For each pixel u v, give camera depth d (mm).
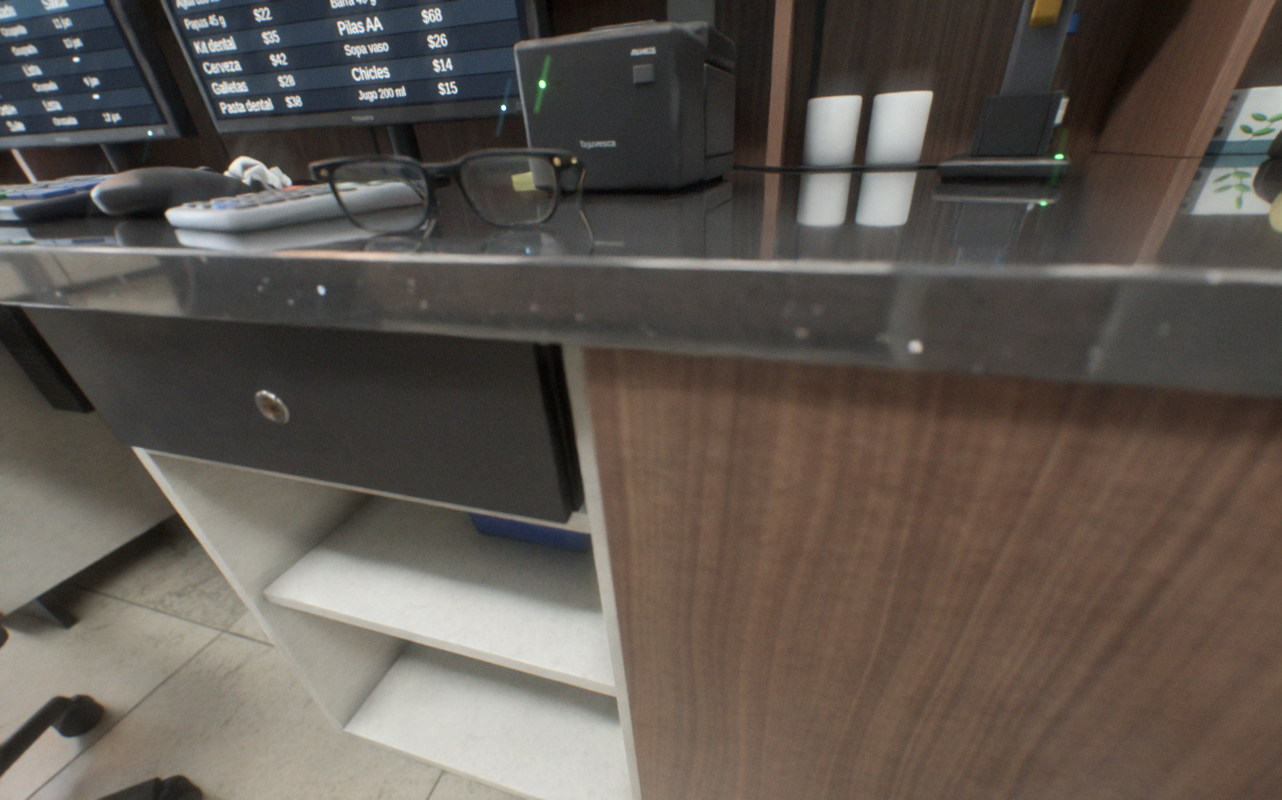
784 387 206
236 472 504
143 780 724
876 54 677
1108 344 156
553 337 213
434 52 533
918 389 190
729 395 215
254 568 531
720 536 259
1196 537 189
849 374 195
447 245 232
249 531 522
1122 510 191
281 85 602
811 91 719
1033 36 365
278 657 893
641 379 224
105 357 349
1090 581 211
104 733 788
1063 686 245
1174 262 151
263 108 625
